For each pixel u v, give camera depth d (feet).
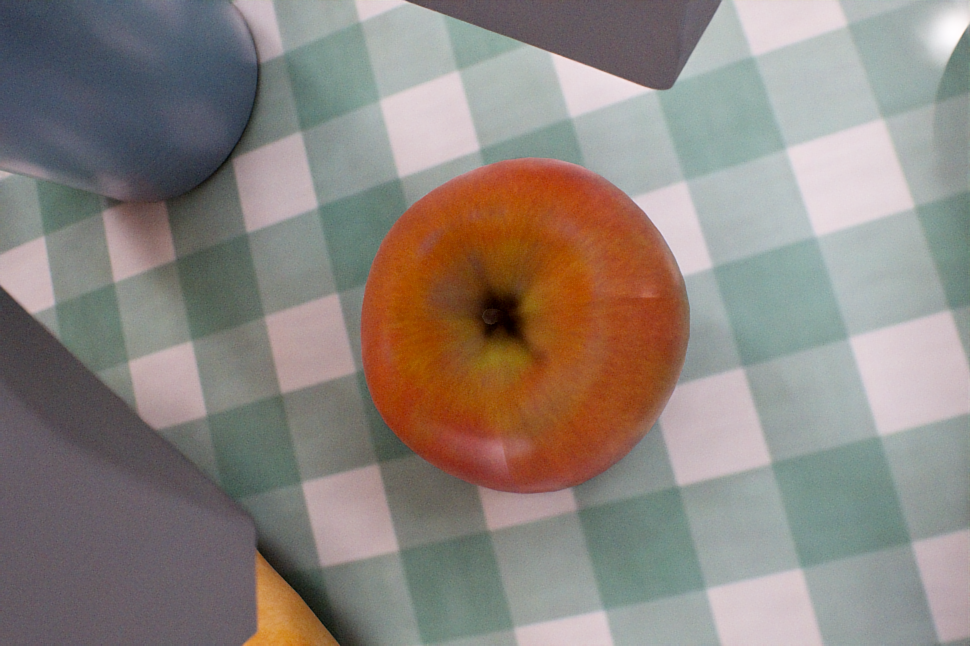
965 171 0.556
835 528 0.561
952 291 0.552
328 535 0.669
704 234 0.605
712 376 0.594
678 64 0.249
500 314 0.427
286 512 0.682
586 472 0.457
